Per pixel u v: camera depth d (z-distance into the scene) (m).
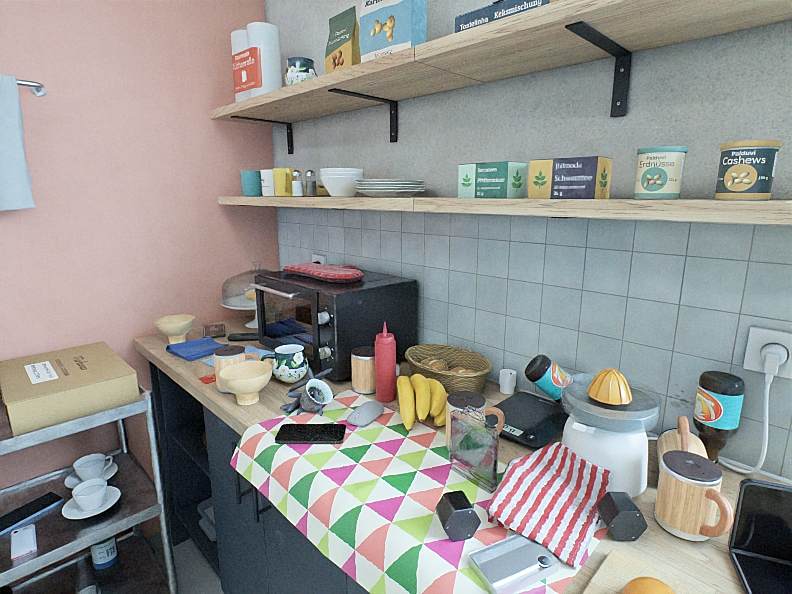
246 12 1.753
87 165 1.466
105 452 1.633
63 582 1.493
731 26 0.757
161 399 1.700
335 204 1.225
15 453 1.445
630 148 0.930
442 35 1.217
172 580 1.406
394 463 0.870
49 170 1.399
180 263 1.720
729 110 0.806
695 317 0.884
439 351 1.321
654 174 0.734
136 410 1.255
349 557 0.708
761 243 0.794
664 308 0.921
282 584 1.103
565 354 1.092
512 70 1.027
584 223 1.011
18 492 1.408
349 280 1.316
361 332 1.250
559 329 1.093
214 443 1.298
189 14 1.612
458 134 1.229
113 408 1.217
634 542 0.675
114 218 1.542
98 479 1.368
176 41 1.595
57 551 1.169
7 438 1.088
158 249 1.657
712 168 0.836
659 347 0.939
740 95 0.792
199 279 1.780
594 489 0.760
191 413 1.782
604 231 0.983
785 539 0.622
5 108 1.244
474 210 0.904
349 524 0.729
